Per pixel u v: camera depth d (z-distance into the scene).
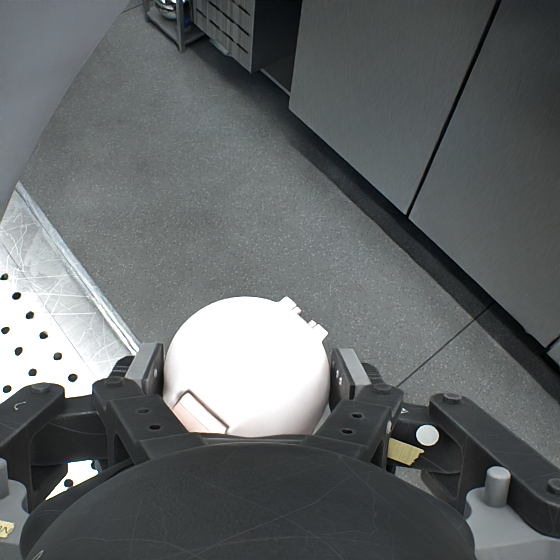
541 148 1.057
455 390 1.410
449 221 1.370
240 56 1.698
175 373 0.193
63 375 0.413
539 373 1.449
